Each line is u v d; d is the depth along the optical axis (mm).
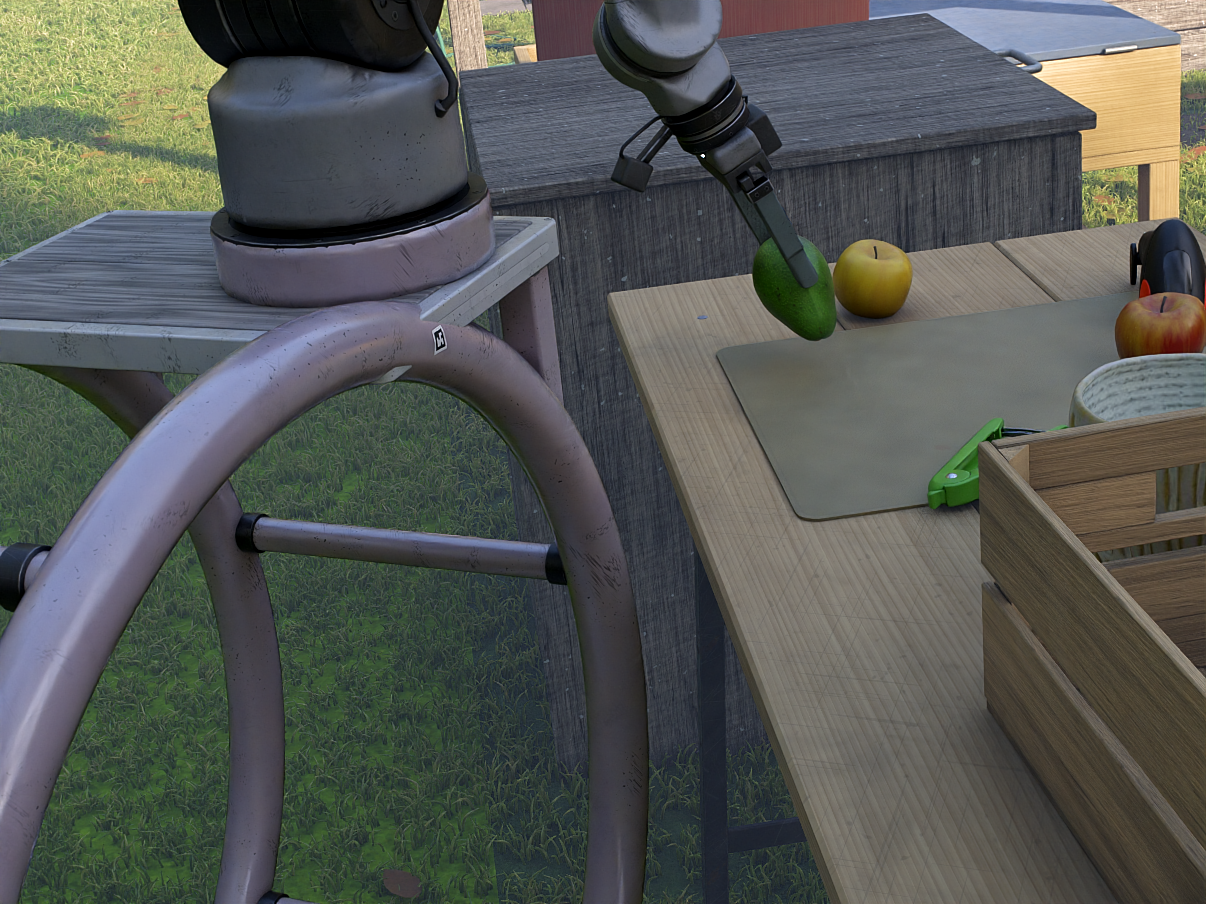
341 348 1009
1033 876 941
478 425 3624
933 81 2401
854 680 1135
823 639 1186
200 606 2969
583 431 2258
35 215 5479
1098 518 1043
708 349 1696
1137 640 832
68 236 1342
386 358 1053
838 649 1172
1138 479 1038
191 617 2964
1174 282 1579
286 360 969
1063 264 1814
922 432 1467
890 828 991
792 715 1106
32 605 830
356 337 1024
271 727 1589
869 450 1445
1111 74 3464
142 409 1403
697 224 2176
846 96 2372
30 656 814
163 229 1332
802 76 2507
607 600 1392
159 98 6915
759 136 1538
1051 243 1878
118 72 7524
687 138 1519
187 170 5773
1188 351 1487
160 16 8862
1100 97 3478
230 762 1599
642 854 1466
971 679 1122
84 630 828
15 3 9659
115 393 1376
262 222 1130
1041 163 2197
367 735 2571
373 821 2389
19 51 8230
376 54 1096
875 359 1623
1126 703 858
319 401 1002
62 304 1187
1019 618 1017
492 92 2617
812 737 1082
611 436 2264
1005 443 1020
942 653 1154
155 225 1345
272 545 1511
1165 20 5600
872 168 2175
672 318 1785
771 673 1153
